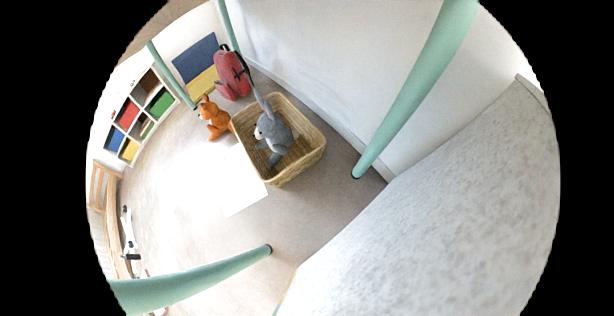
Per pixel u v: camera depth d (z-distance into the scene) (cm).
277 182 46.3
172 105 64.8
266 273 44.6
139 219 42.5
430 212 11.4
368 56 25.0
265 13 28.1
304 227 50.3
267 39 43.7
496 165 5.5
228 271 20.0
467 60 9.0
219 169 55.1
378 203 35.9
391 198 29.1
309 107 64.7
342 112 50.5
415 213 14.1
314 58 38.0
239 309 38.4
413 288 5.8
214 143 58.9
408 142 35.4
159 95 57.4
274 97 54.5
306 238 49.2
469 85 12.1
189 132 61.1
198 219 48.4
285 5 21.5
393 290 7.0
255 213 50.8
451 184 11.2
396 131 25.1
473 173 8.4
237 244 47.0
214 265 17.8
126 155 40.5
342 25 21.2
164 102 56.8
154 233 42.5
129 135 36.2
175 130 62.1
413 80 14.3
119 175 42.9
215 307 36.7
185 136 60.4
